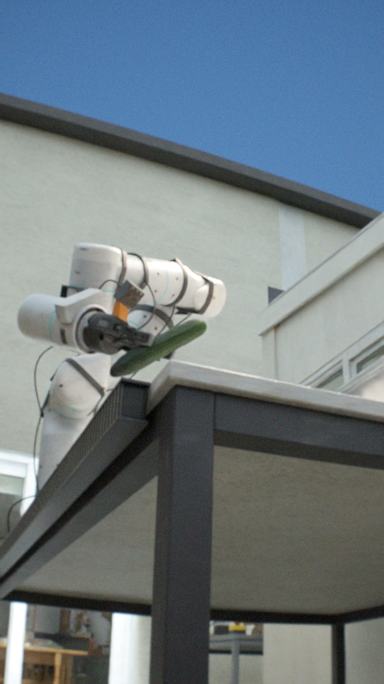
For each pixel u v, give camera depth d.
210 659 4.790
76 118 6.219
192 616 0.549
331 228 7.289
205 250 6.416
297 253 6.915
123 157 6.507
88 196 6.138
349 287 3.361
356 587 1.793
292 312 3.807
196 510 0.592
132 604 2.163
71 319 1.283
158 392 0.659
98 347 1.263
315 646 2.897
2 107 5.981
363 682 2.528
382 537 1.220
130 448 0.742
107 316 1.269
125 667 4.605
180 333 1.203
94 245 1.408
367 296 3.195
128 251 6.057
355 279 3.324
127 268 1.470
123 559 1.453
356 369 3.174
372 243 3.151
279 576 1.612
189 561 0.569
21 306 1.392
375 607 2.210
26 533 1.126
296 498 0.981
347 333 3.293
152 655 0.551
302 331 3.719
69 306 1.274
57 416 1.602
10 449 4.884
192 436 0.622
